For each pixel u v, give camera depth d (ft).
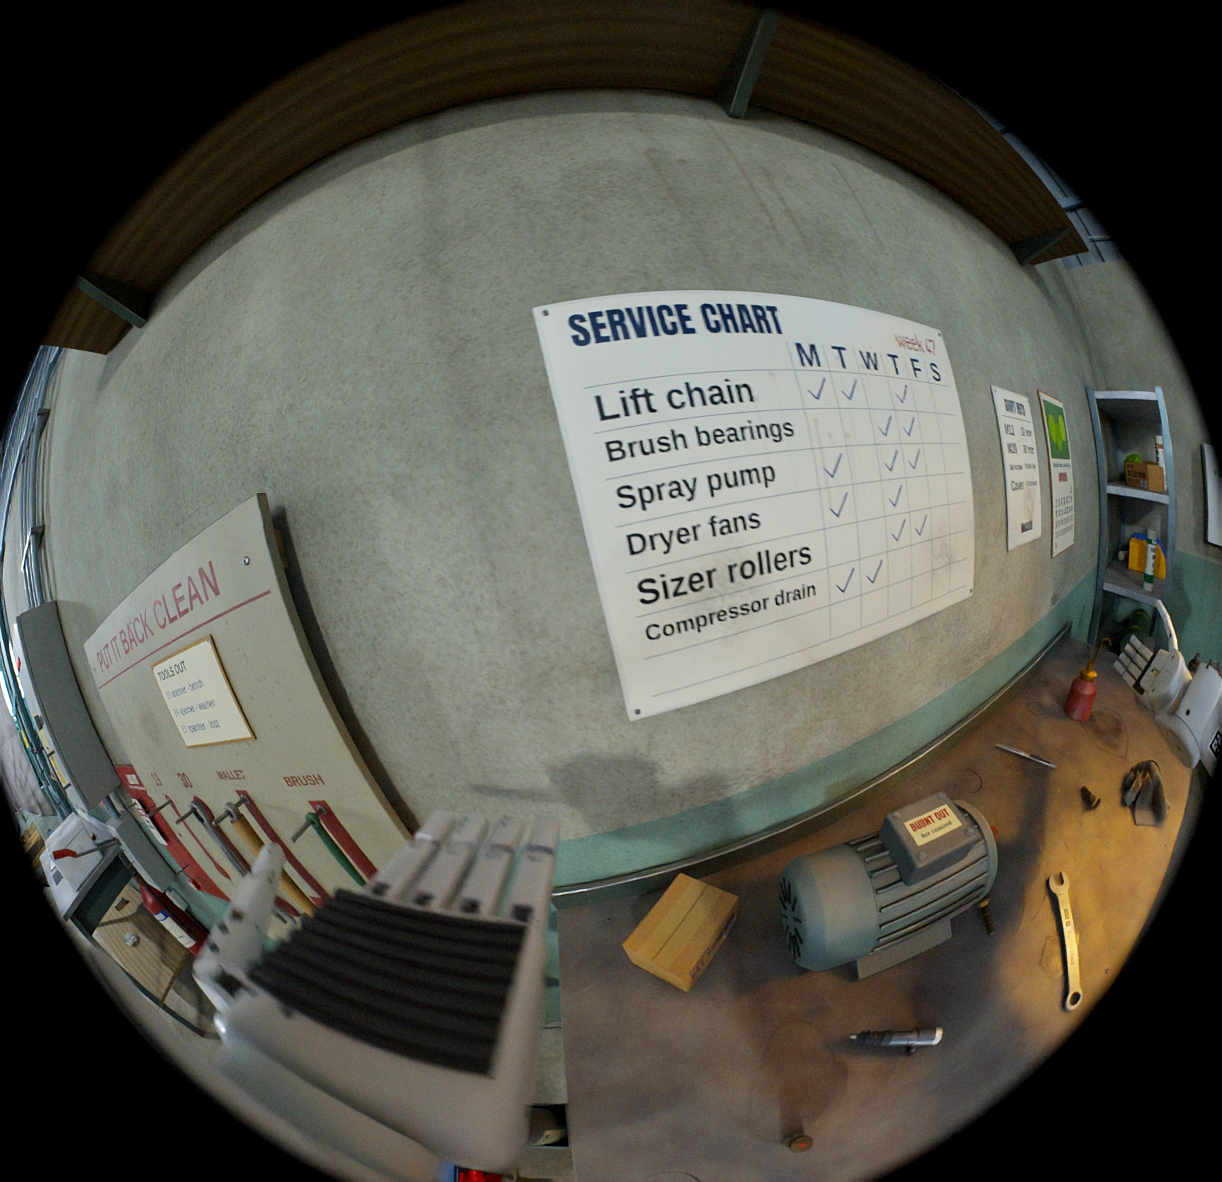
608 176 0.735
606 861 1.463
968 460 1.147
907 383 1.028
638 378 0.962
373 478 0.967
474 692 1.181
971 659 1.489
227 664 0.910
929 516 1.188
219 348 0.685
